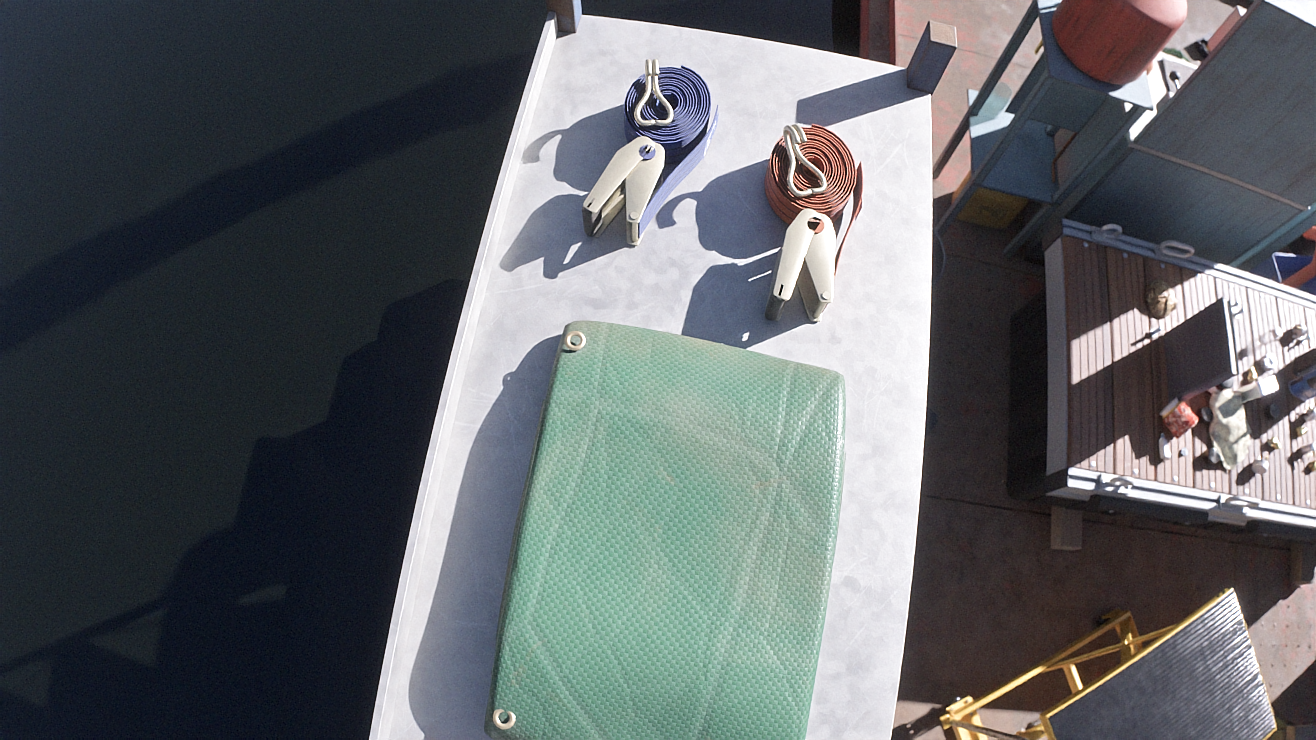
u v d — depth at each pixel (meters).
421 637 0.774
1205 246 2.182
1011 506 2.385
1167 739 1.574
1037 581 2.313
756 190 0.919
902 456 0.826
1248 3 3.131
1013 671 2.233
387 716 0.731
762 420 0.785
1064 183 2.167
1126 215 2.166
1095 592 2.297
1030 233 2.442
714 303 0.877
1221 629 1.647
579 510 0.761
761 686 0.700
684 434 0.781
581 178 0.924
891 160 0.933
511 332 0.868
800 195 0.851
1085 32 1.606
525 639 0.711
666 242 0.899
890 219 0.909
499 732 0.713
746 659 0.708
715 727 0.695
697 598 0.733
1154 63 1.936
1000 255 2.642
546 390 0.849
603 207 0.890
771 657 0.710
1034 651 2.249
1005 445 2.443
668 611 0.726
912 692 2.224
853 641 0.771
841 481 0.768
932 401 2.486
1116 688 1.618
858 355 0.859
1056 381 1.948
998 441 2.447
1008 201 2.489
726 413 0.787
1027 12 1.867
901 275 0.887
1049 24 1.761
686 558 0.748
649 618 0.722
